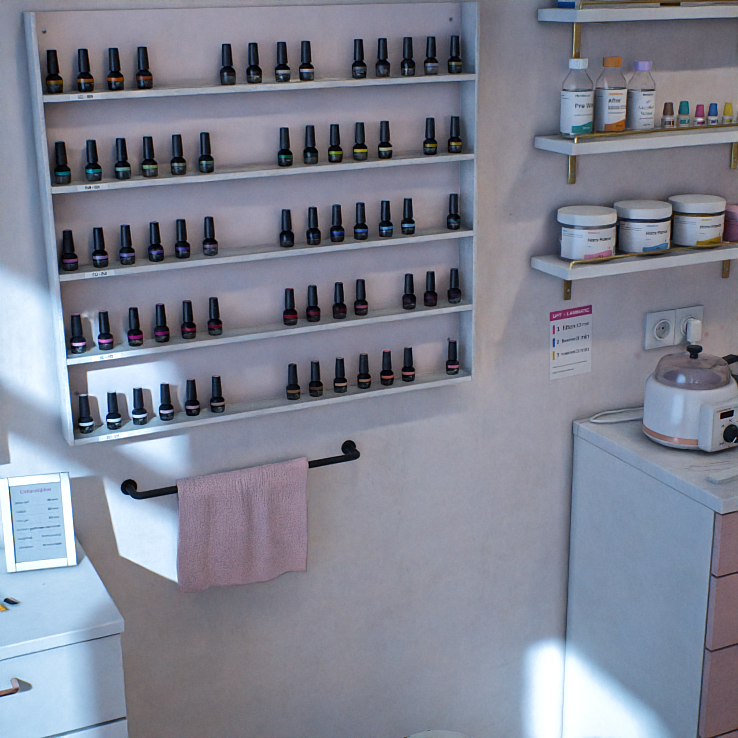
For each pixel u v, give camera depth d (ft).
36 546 6.885
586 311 8.511
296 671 8.295
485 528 8.650
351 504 8.123
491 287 8.131
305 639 8.257
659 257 8.114
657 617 8.142
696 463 7.912
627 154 8.307
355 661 8.482
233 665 8.071
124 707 6.505
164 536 7.605
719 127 8.051
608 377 8.754
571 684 9.258
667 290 8.769
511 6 7.637
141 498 7.271
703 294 8.921
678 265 8.184
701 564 7.643
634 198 8.429
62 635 6.216
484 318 8.173
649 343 8.790
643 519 8.130
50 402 7.067
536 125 7.944
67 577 6.799
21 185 6.672
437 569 8.568
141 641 7.734
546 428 8.641
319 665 8.362
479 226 7.966
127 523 7.476
